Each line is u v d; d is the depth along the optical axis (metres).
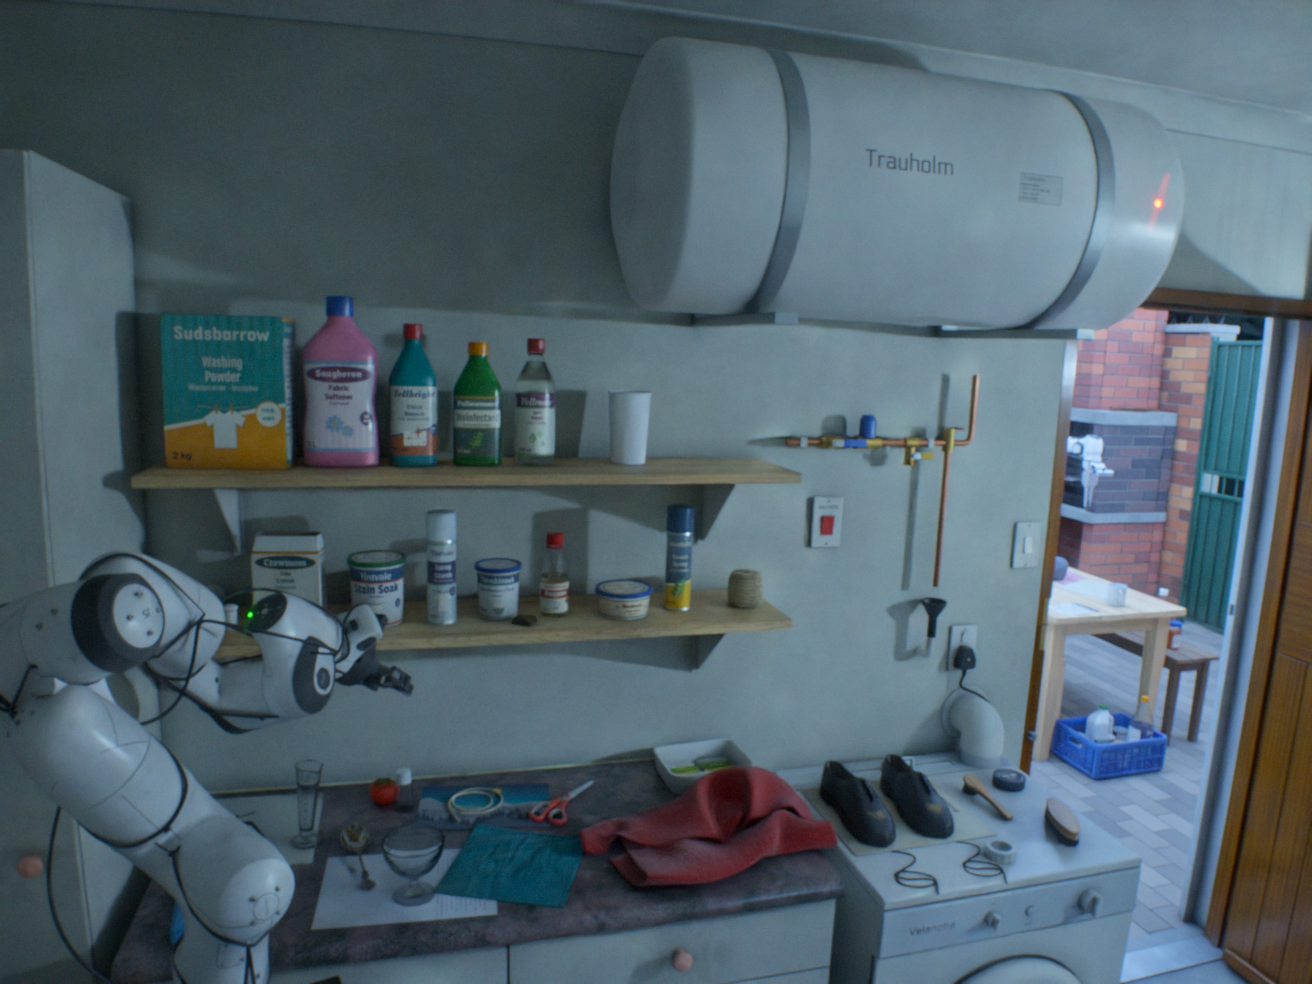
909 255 1.515
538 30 1.718
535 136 1.758
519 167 1.759
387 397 1.766
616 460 1.795
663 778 1.931
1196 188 2.319
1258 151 2.354
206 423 1.533
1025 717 2.308
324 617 1.333
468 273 1.768
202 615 1.042
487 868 1.580
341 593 1.805
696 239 1.415
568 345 1.843
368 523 1.796
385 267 1.725
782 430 1.996
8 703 0.892
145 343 1.636
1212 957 2.683
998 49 1.858
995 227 1.519
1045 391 2.160
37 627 0.863
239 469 1.556
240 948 0.993
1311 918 2.378
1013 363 2.123
